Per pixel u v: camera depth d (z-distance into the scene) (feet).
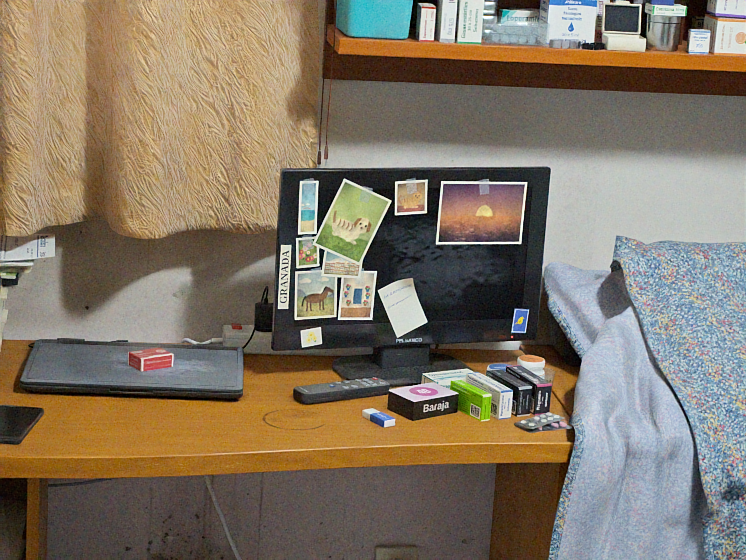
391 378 10.313
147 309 10.969
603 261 11.270
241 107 10.334
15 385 9.911
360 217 10.177
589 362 9.955
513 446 9.504
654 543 9.848
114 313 10.949
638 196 11.194
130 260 10.880
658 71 10.945
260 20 10.211
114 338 10.987
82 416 9.486
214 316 11.034
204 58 10.288
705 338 10.040
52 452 8.944
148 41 9.990
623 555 9.751
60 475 8.915
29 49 9.878
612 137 11.079
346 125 10.846
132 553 11.347
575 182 11.119
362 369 10.445
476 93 10.900
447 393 9.871
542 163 11.062
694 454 9.713
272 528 11.427
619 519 9.741
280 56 10.355
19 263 9.997
